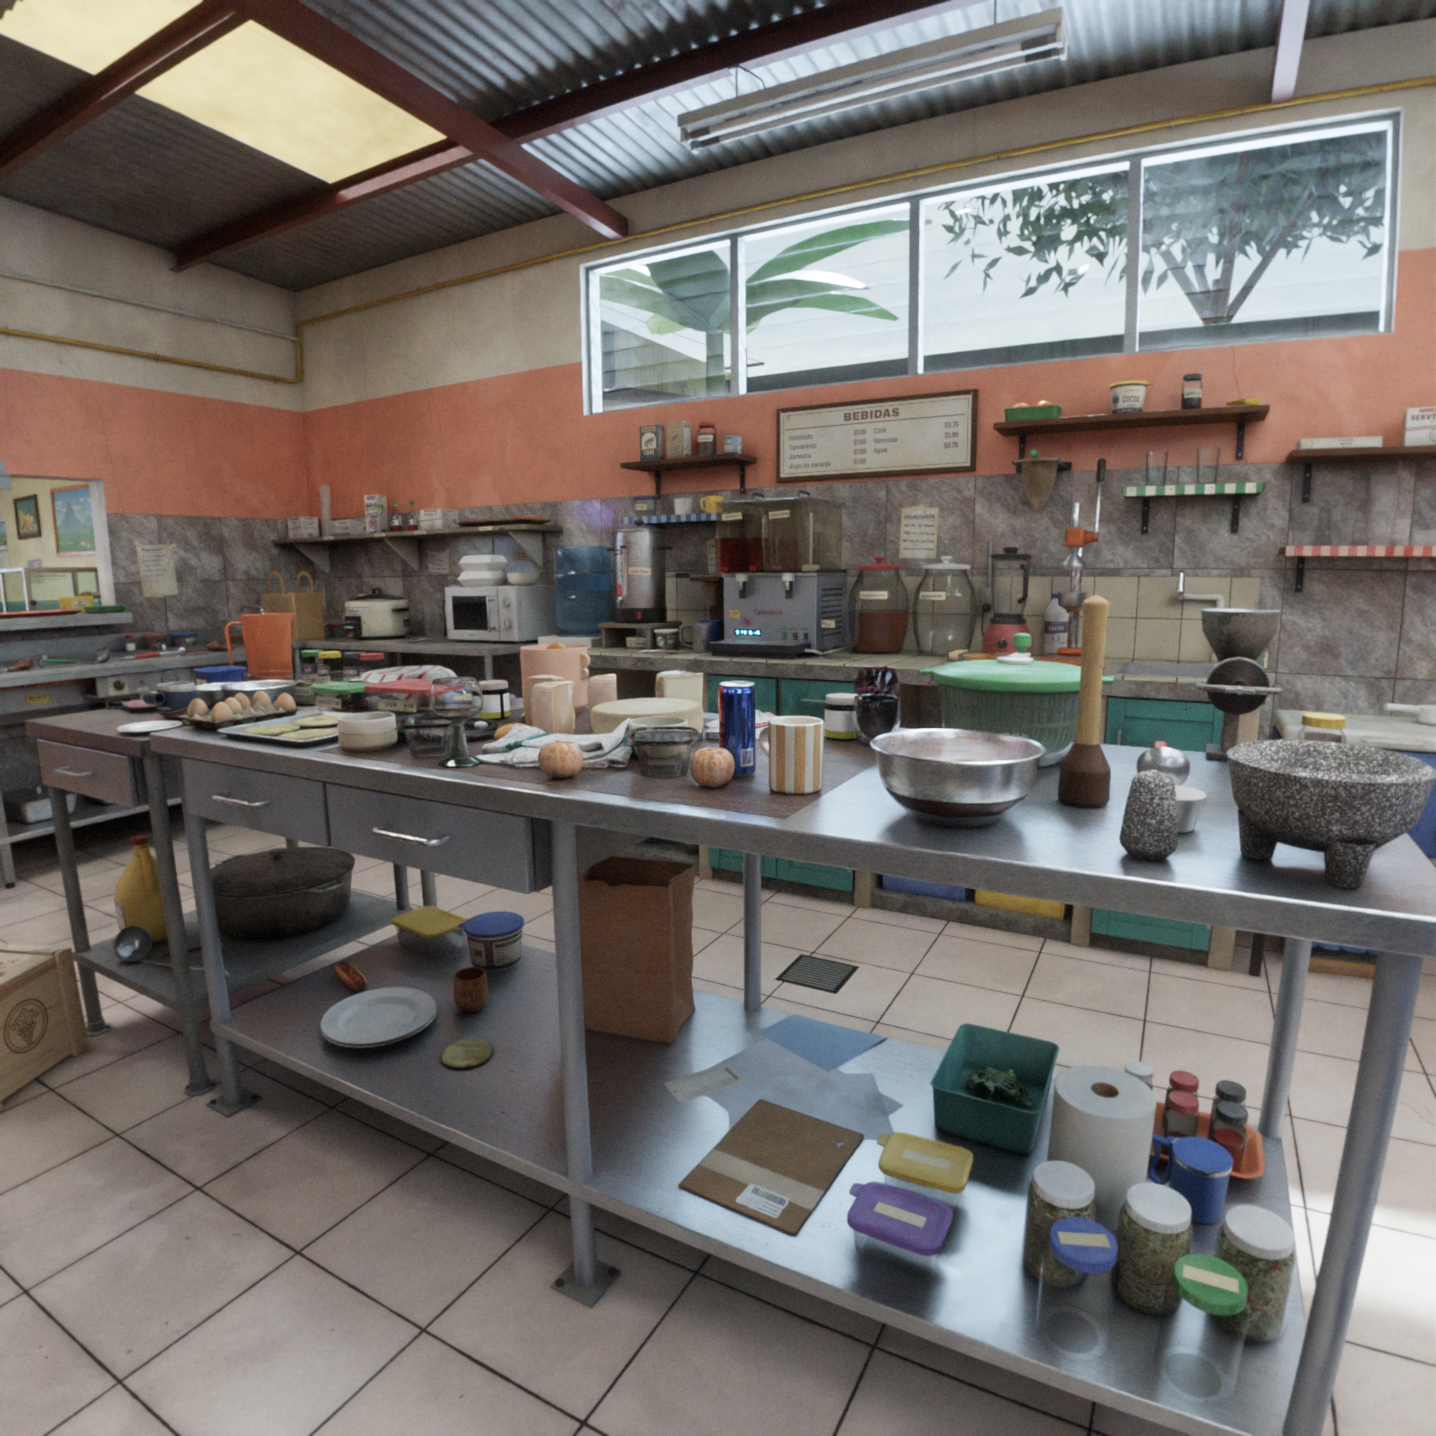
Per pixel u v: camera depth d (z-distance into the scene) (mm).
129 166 3412
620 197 3801
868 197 3275
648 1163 1443
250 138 3265
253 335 4744
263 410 4846
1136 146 2806
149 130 3141
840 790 1250
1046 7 2472
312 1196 1651
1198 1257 1016
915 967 2646
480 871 1346
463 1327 1352
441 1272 1467
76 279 3910
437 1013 1954
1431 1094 1891
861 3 2485
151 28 2558
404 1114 1595
